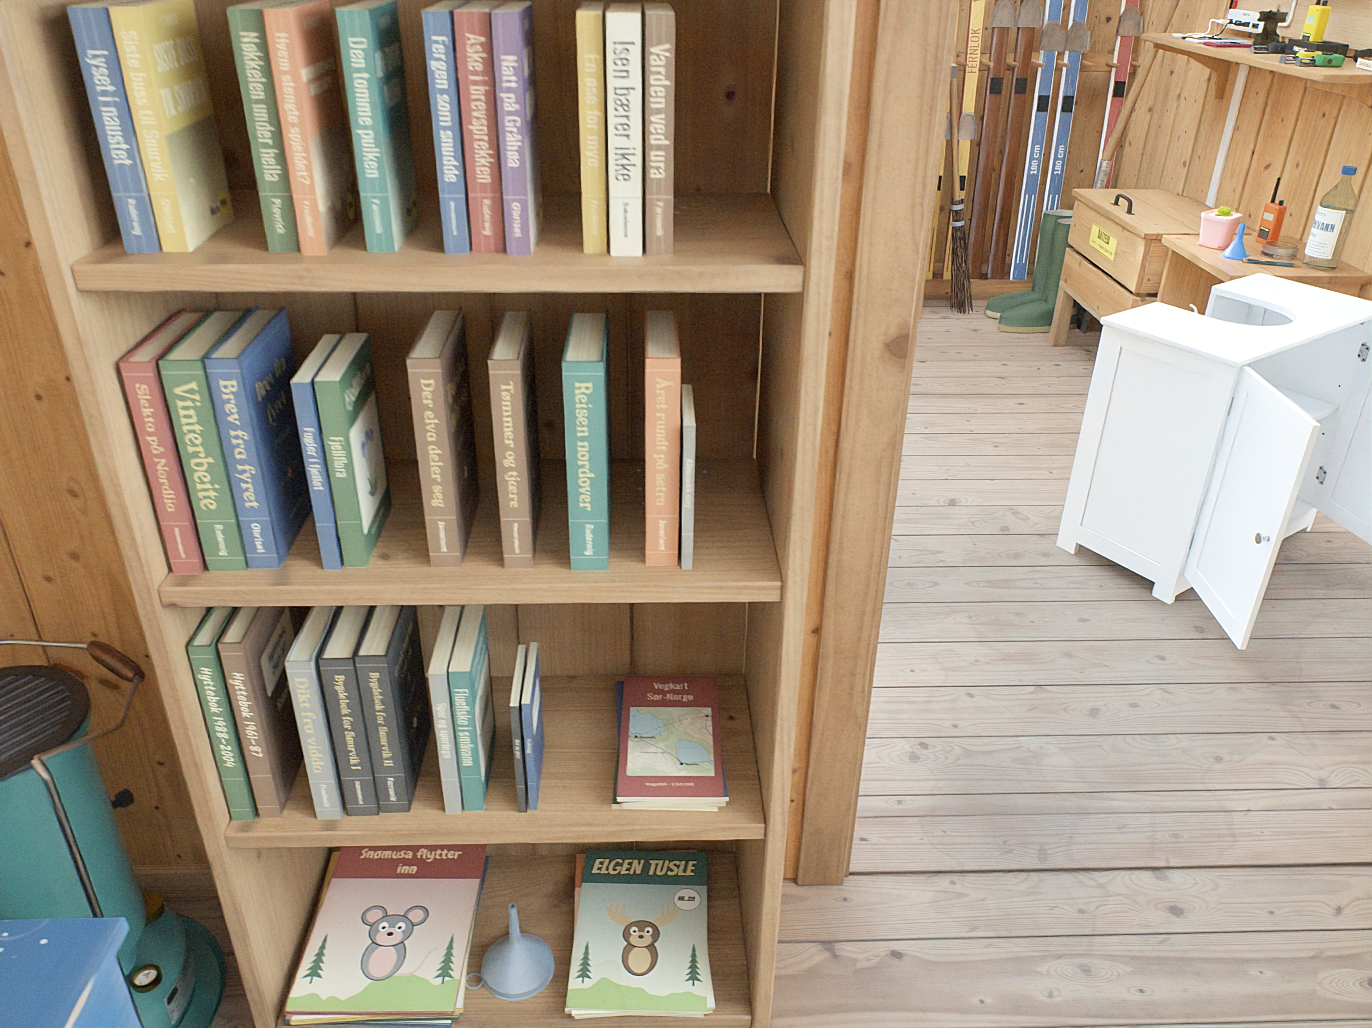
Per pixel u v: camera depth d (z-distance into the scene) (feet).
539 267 2.756
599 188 2.784
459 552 3.285
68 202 2.708
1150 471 7.275
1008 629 7.126
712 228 3.110
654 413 3.081
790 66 3.042
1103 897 5.170
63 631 4.391
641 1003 4.214
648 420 3.091
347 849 4.838
